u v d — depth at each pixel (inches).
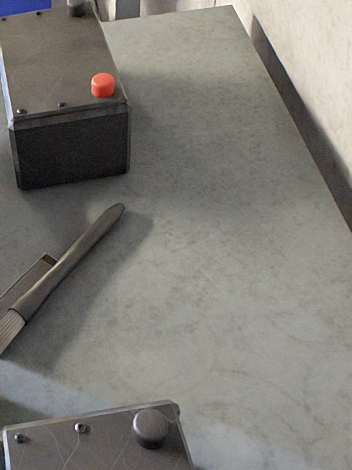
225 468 14.69
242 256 18.30
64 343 17.28
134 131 22.16
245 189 19.86
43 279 17.99
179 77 23.67
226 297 17.52
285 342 16.46
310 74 21.74
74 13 21.51
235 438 15.09
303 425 15.07
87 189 20.73
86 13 21.68
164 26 25.80
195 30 25.36
